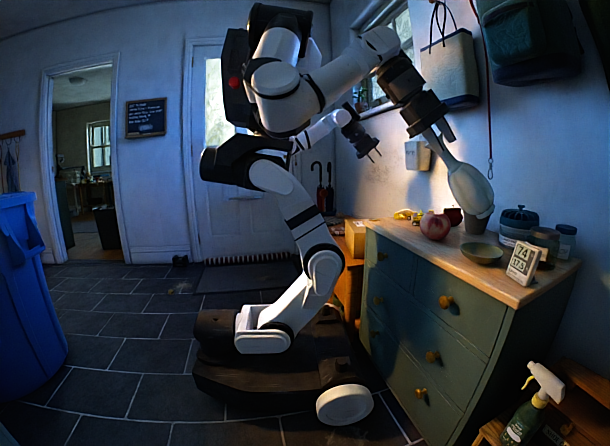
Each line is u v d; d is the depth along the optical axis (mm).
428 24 909
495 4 421
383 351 820
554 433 233
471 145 808
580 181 418
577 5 315
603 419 178
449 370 478
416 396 549
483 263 475
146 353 960
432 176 1053
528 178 583
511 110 613
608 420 171
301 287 818
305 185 2325
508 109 624
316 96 390
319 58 653
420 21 955
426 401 543
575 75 369
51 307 761
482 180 451
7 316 507
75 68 1629
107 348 926
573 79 392
